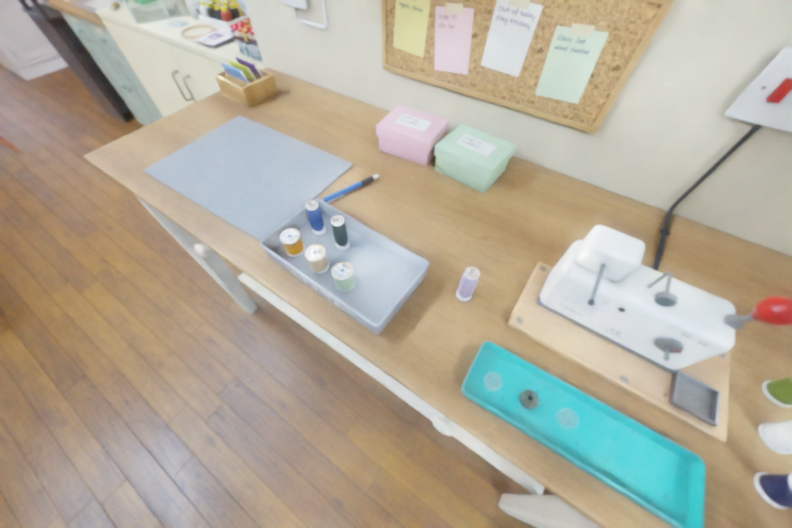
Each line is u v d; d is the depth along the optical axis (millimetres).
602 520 316
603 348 409
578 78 510
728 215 530
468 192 607
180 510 940
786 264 502
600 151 577
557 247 525
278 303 1132
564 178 630
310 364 1198
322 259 468
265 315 1321
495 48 550
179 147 699
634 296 351
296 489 969
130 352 1229
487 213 573
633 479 333
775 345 423
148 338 1263
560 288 396
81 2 1621
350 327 441
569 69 509
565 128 584
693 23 408
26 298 1375
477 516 928
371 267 498
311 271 494
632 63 458
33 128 2180
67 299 1371
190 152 681
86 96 2447
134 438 1053
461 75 618
